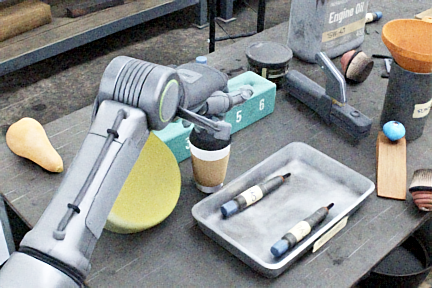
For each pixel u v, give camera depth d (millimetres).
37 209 955
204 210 932
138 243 903
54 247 585
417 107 1084
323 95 1137
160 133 1019
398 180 1012
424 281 1658
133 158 674
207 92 817
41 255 583
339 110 1115
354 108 1208
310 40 1314
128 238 910
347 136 1131
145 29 3401
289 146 1042
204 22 3429
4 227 1131
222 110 853
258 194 966
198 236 917
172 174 920
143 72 680
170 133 1019
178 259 879
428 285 1647
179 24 3459
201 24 3419
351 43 1383
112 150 643
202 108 820
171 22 3478
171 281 846
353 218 955
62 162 1026
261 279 852
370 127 1093
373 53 1398
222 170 969
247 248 894
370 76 1312
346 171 998
